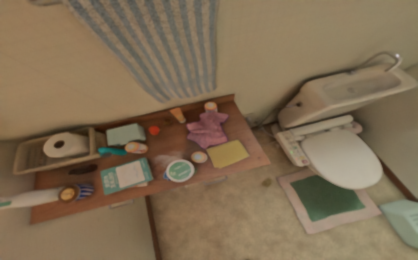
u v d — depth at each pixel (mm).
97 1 160
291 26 333
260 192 1169
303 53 444
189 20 207
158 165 534
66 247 554
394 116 962
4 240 423
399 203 1039
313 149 847
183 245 1060
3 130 452
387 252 969
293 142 840
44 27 221
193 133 544
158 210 1166
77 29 235
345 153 824
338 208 1083
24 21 209
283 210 1107
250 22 298
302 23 333
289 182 1174
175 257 1034
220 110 613
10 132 472
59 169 554
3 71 272
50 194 445
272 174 1219
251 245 1033
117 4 167
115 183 492
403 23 421
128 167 511
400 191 1107
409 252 961
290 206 1115
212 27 225
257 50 382
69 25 227
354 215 1052
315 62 512
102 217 744
